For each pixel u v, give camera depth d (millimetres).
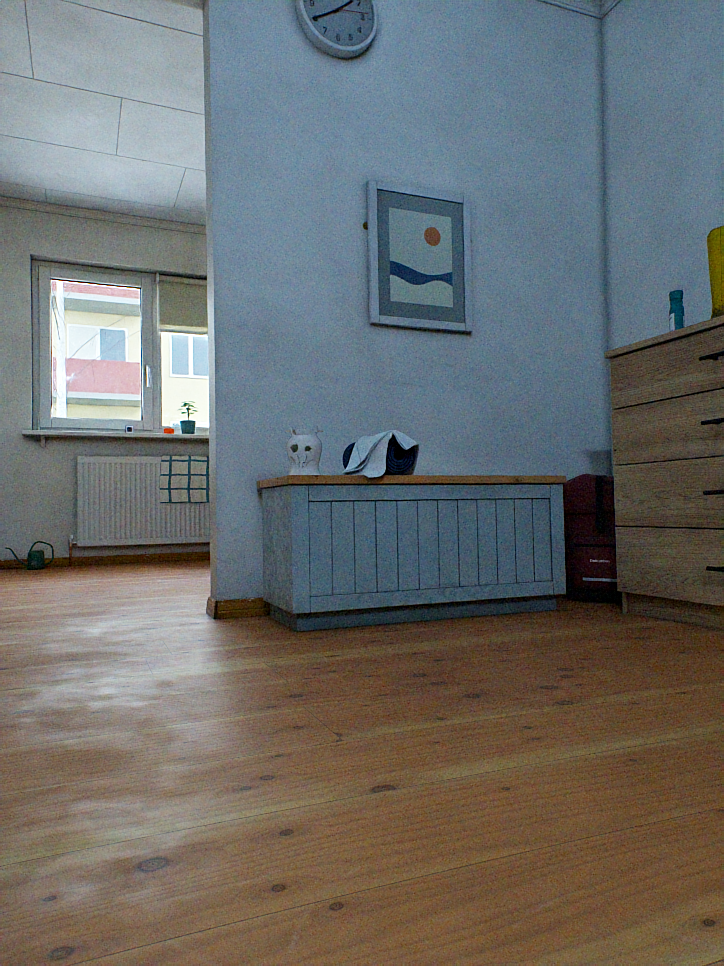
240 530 2300
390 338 2537
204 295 5184
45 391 4746
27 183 4430
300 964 541
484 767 933
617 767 929
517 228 2766
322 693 1316
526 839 733
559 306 2828
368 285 2512
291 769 937
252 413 2332
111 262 4864
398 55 2596
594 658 1582
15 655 1739
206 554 5011
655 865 680
